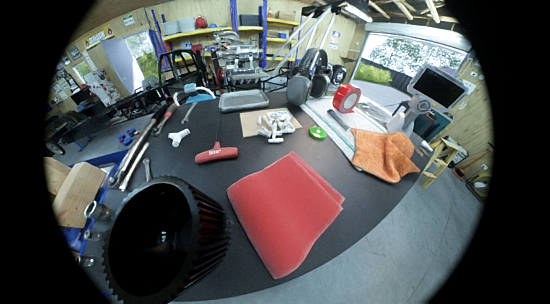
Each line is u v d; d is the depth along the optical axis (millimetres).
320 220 139
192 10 1617
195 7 1591
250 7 1940
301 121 331
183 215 129
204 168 203
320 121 329
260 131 267
